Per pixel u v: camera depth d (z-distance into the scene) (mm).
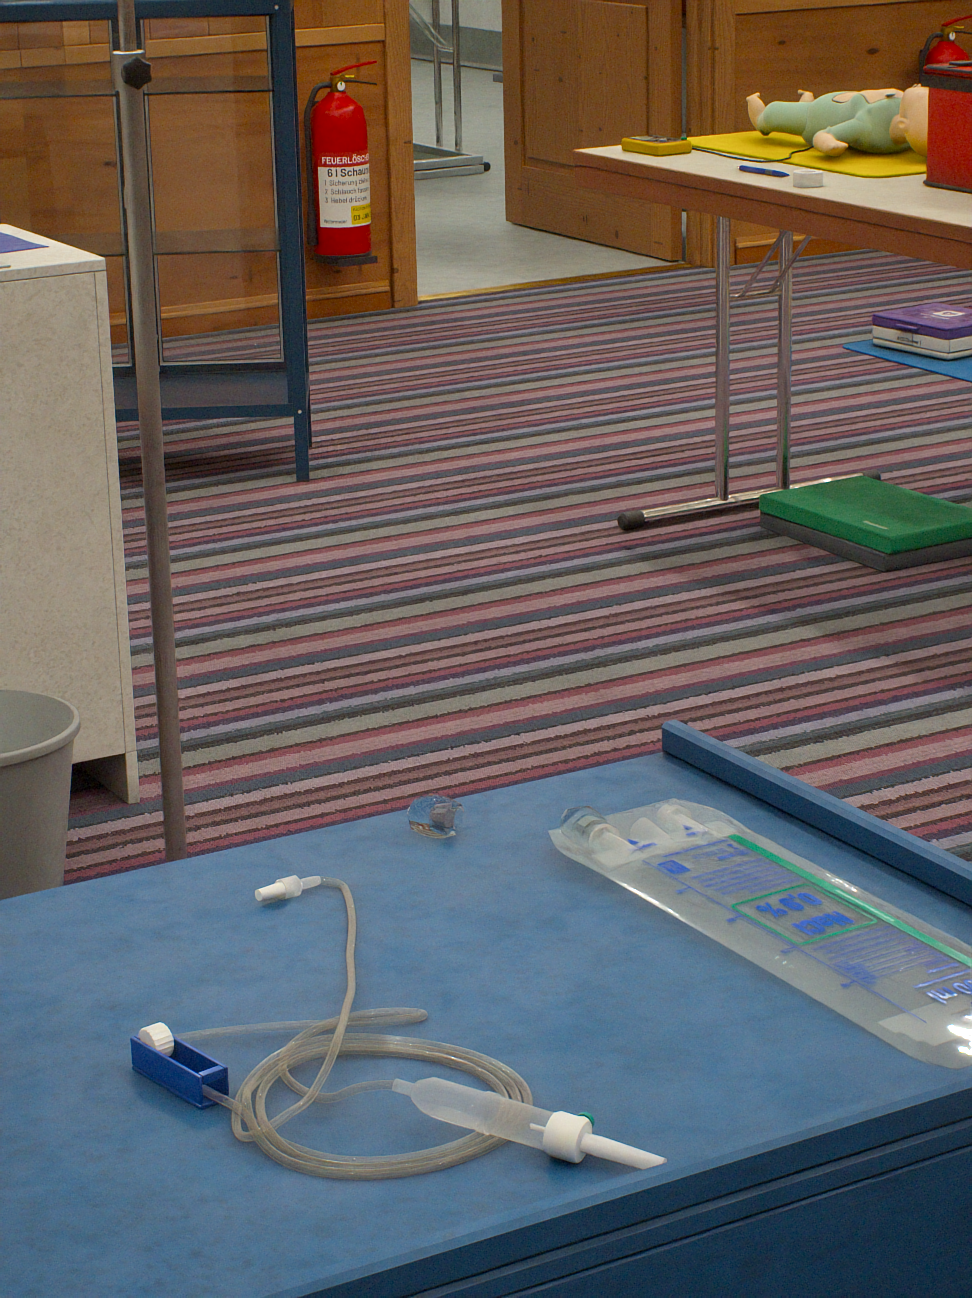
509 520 5530
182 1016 1234
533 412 6455
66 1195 1080
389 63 7542
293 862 1406
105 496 3901
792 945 1275
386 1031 1214
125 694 3996
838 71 8317
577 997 1243
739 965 1273
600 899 1351
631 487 5761
